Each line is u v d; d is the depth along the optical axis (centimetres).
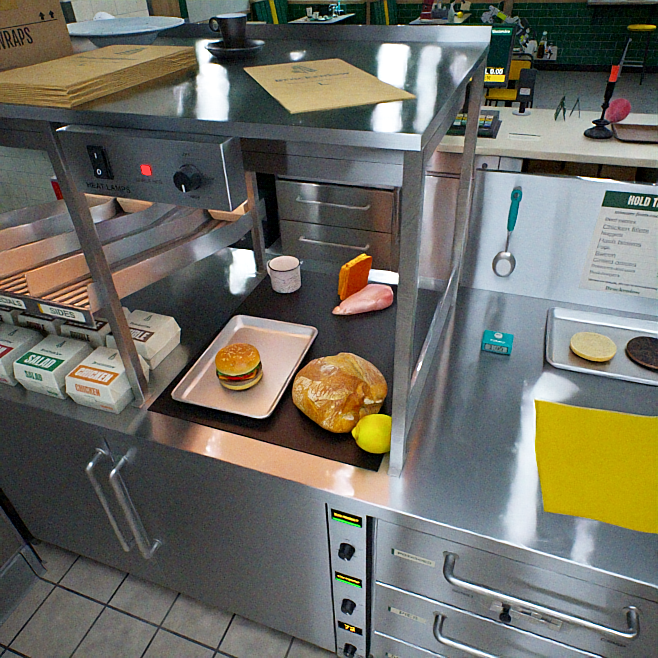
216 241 135.6
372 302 140.7
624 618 89.3
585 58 775.8
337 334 134.1
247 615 148.6
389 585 111.0
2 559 166.0
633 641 83.9
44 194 369.2
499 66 254.5
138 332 124.6
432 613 110.7
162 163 72.0
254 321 137.2
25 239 133.2
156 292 154.0
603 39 755.7
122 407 114.7
